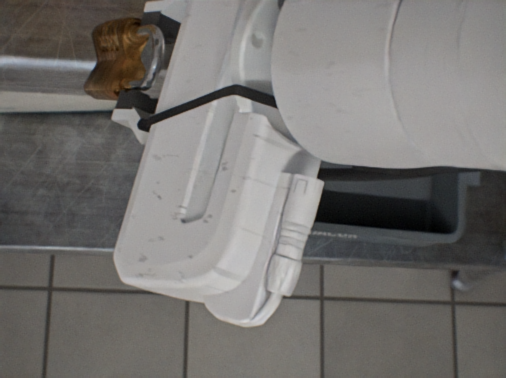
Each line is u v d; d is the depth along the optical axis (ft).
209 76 1.307
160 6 1.499
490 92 0.922
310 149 1.171
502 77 0.906
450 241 3.891
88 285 4.753
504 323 4.906
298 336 4.787
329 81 1.067
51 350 4.654
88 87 1.659
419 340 4.841
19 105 4.085
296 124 1.140
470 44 0.932
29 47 1.881
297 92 1.109
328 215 4.195
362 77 1.036
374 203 4.230
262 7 1.217
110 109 4.191
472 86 0.936
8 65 1.880
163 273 1.257
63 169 4.152
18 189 4.110
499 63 0.905
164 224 1.285
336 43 1.055
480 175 3.987
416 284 4.915
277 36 1.126
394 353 4.811
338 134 1.100
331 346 4.790
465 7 0.948
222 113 1.278
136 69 1.560
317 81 1.080
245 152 1.209
